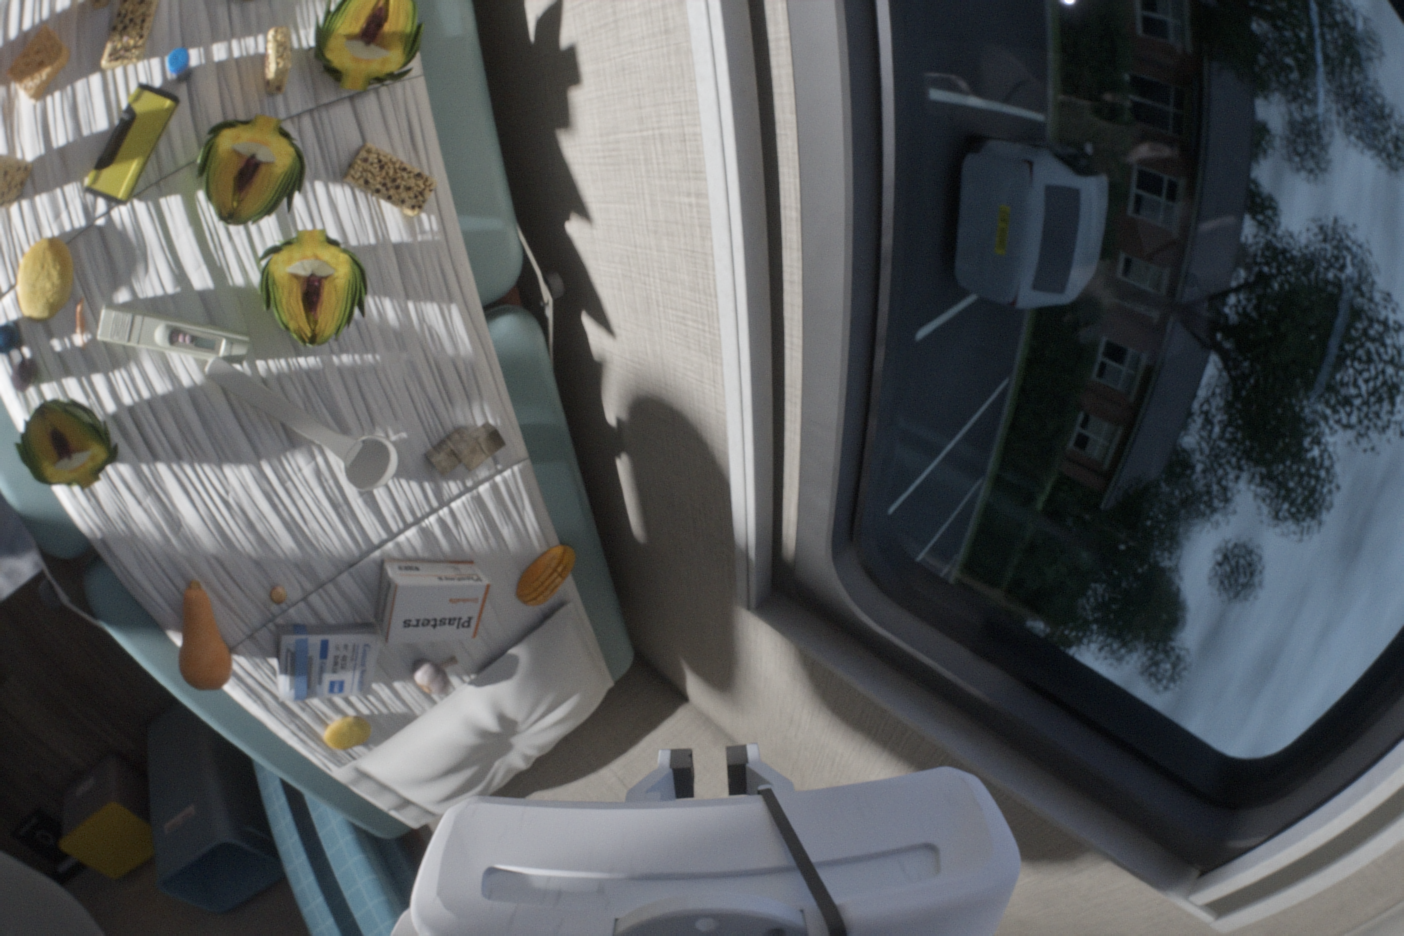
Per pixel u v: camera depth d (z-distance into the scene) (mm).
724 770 1033
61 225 186
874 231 327
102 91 153
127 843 766
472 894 128
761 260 362
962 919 99
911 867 127
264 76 263
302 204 352
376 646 583
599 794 1018
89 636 787
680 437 617
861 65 244
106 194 202
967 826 133
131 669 906
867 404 423
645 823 163
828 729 714
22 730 595
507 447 633
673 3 289
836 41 228
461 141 425
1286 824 162
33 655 638
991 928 103
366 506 533
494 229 498
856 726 648
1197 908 224
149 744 916
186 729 962
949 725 460
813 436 438
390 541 573
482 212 480
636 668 1252
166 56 183
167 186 252
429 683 645
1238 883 182
